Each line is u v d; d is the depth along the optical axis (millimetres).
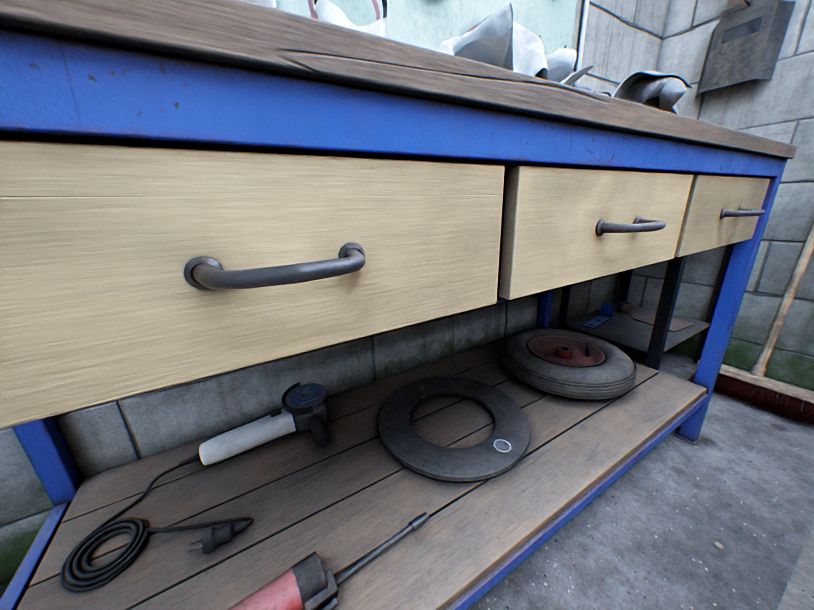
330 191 213
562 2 973
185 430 754
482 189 282
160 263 175
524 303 1314
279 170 194
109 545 525
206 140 169
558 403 853
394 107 217
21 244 146
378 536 525
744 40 1113
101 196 156
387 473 648
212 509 583
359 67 192
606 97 321
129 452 704
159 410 714
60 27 130
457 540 514
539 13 938
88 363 170
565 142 317
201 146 179
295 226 207
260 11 161
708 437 978
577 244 380
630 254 456
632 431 742
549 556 665
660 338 1064
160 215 170
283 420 742
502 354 1038
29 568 513
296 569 430
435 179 254
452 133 247
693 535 697
